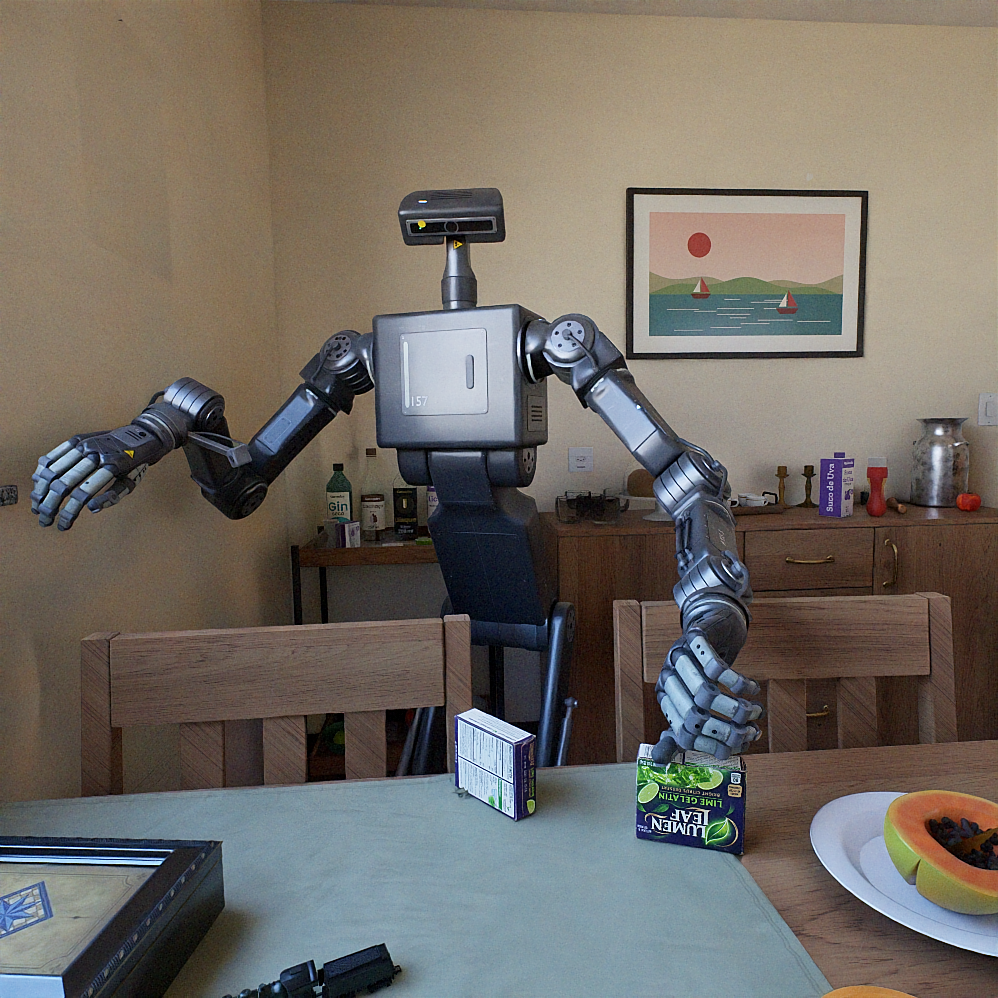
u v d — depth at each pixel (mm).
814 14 2206
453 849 560
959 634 2042
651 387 2310
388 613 2300
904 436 2411
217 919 484
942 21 2260
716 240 2266
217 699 705
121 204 1144
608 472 2324
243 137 1860
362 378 1254
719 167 2261
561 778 670
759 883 514
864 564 1992
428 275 2207
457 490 1241
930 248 2354
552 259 2239
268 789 659
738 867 531
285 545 2208
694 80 2226
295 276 2169
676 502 954
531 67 2175
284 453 1217
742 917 478
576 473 2314
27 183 888
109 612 1068
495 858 548
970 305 2387
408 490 2128
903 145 2311
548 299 2250
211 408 932
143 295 1218
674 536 1931
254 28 2003
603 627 1937
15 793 832
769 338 2315
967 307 2387
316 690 716
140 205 1216
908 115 2303
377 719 727
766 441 2366
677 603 719
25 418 869
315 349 2196
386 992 419
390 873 531
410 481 1265
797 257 2297
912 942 454
